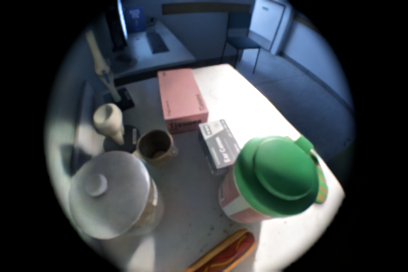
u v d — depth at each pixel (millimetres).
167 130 364
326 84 2171
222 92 512
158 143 346
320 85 2285
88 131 355
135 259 219
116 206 150
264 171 150
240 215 214
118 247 228
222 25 1943
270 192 144
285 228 262
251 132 408
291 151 166
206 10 1676
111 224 140
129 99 449
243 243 221
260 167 152
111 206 149
